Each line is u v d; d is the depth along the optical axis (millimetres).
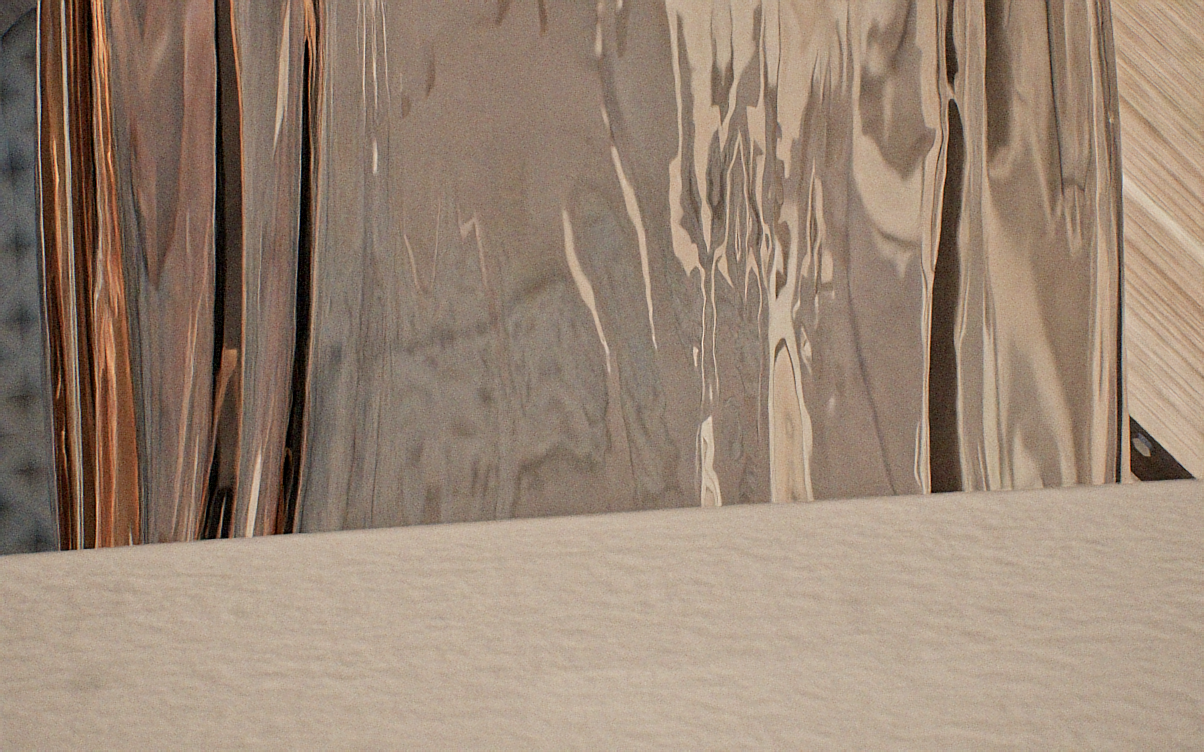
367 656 70
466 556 77
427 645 71
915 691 66
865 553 75
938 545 76
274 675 70
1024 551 75
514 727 66
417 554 77
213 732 67
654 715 66
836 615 71
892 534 77
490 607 73
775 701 66
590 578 75
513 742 65
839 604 72
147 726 67
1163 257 591
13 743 67
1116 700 65
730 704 66
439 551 78
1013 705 65
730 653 69
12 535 607
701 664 69
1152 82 552
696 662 69
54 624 74
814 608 72
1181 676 66
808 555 75
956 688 66
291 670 70
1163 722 64
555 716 66
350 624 73
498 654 70
